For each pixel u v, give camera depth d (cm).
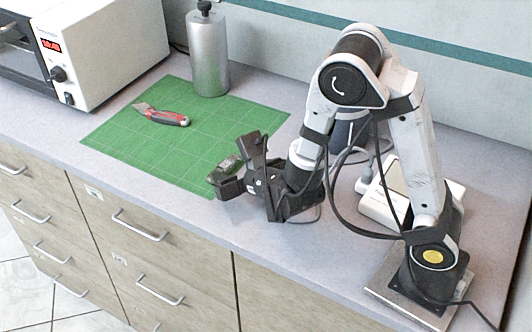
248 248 83.9
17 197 137.1
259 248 83.8
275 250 83.4
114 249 122.3
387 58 57.5
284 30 115.2
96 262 135.8
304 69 119.2
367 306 75.3
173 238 100.6
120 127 109.4
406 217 66.6
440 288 70.5
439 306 72.9
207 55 109.0
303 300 88.1
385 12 99.3
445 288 69.9
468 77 98.5
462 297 74.6
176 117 108.4
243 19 119.6
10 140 108.9
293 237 85.4
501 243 83.4
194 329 127.5
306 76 120.3
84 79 106.8
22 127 110.4
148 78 124.1
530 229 90.2
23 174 123.5
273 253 83.0
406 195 85.4
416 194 62.0
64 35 98.2
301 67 119.4
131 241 113.3
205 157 101.3
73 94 109.5
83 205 115.2
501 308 74.4
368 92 52.6
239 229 87.0
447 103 104.5
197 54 109.4
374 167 98.0
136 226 106.6
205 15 106.5
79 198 113.8
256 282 93.3
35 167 116.3
